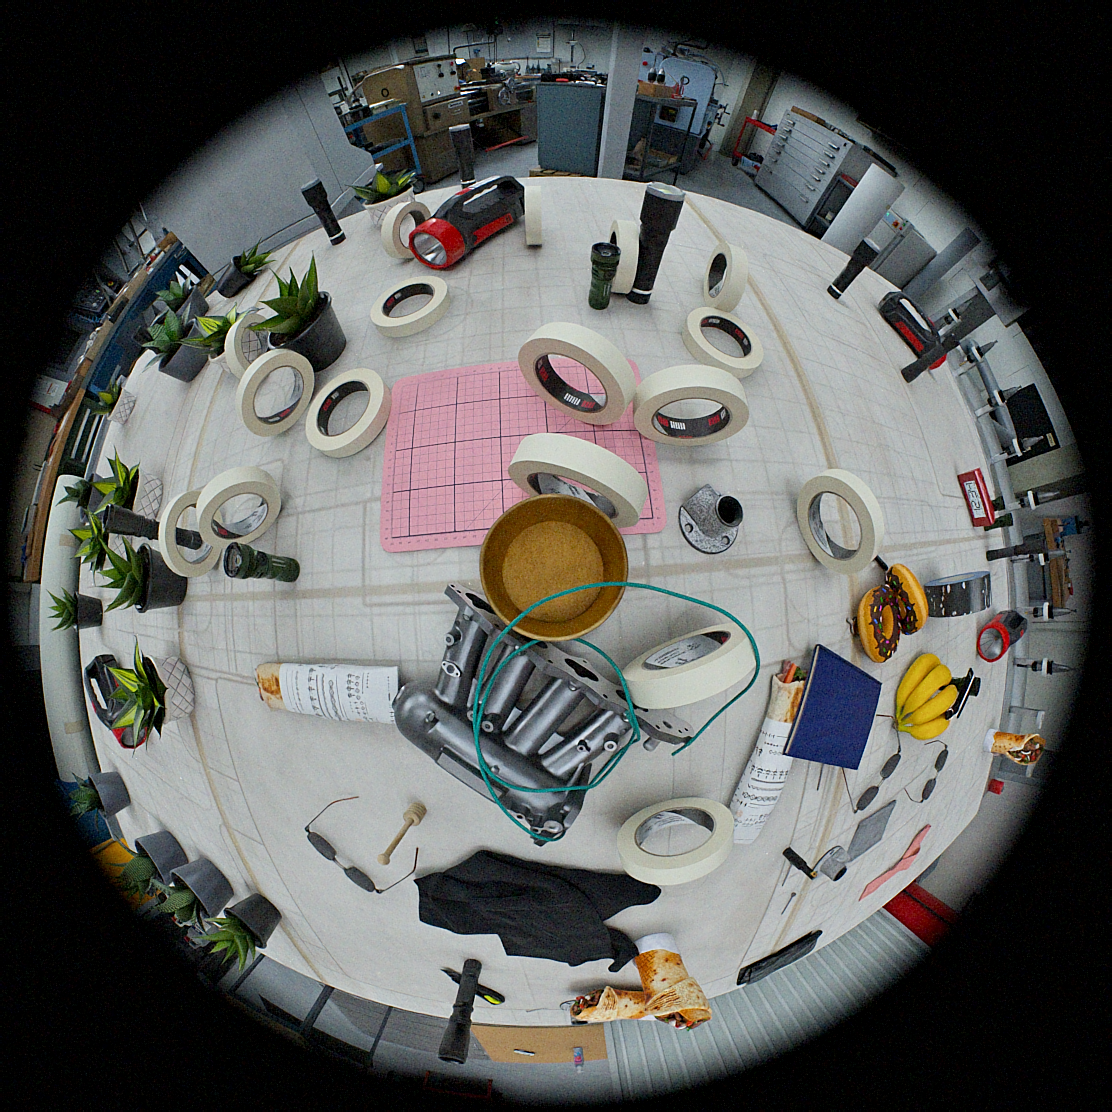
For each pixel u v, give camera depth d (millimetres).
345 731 313
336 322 329
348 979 221
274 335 294
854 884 257
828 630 330
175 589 301
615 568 286
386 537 338
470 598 314
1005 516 274
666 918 276
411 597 333
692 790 307
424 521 340
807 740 275
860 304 424
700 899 280
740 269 283
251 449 357
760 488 351
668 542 342
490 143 1715
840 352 390
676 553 340
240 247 460
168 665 271
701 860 192
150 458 364
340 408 362
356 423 330
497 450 350
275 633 326
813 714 283
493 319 378
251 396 265
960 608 229
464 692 283
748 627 248
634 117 874
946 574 339
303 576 335
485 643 304
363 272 403
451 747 250
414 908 277
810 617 332
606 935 254
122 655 306
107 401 282
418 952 257
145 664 236
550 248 403
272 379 373
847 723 287
